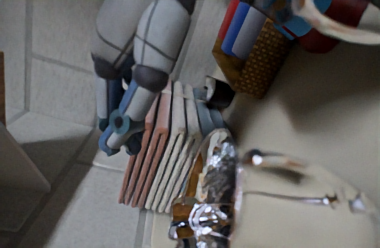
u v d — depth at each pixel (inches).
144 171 14.50
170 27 4.42
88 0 20.57
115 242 15.55
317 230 4.11
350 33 3.43
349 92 6.94
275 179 4.28
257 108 12.48
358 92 6.64
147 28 4.36
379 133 5.73
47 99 24.75
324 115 7.66
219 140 5.55
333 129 7.14
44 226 14.82
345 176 6.29
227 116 16.69
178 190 15.52
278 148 9.62
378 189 5.38
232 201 6.43
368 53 6.68
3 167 15.46
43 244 13.85
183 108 16.18
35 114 24.99
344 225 4.27
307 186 4.52
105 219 16.82
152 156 13.96
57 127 24.37
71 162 20.68
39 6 20.47
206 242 5.52
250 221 3.58
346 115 6.82
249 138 12.40
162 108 15.33
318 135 7.67
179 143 13.68
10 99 24.37
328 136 7.25
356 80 6.82
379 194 5.33
